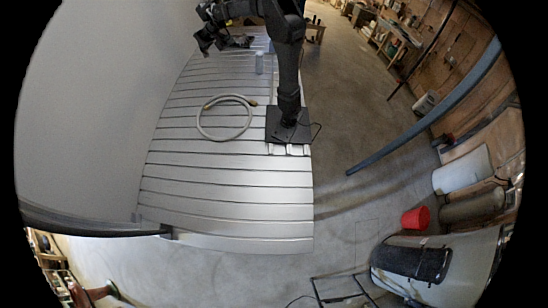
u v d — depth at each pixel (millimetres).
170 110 662
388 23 1759
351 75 2008
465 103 857
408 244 761
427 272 375
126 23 255
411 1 1063
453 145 1215
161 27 466
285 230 483
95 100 249
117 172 379
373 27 2405
